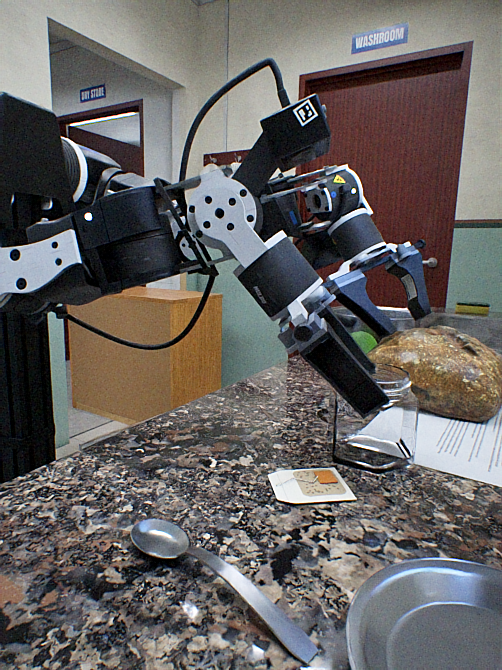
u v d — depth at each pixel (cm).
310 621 21.9
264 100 275.2
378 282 262.6
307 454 39.9
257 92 276.9
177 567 25.4
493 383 47.2
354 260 55.3
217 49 287.1
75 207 64.1
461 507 32.1
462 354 49.1
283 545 27.5
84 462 37.4
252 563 25.8
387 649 20.2
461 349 50.8
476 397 46.8
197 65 295.5
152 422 46.4
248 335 305.9
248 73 34.6
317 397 55.7
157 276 36.7
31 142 55.8
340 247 57.1
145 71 264.6
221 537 28.1
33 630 21.0
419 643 20.7
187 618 21.9
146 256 36.8
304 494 32.6
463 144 222.9
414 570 23.8
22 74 197.4
